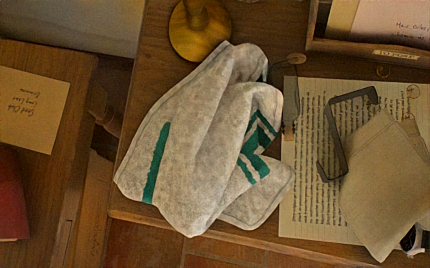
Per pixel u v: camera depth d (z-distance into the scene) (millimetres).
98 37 1398
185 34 736
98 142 1590
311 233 677
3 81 849
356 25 680
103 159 1453
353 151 677
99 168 1422
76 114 824
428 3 627
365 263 662
